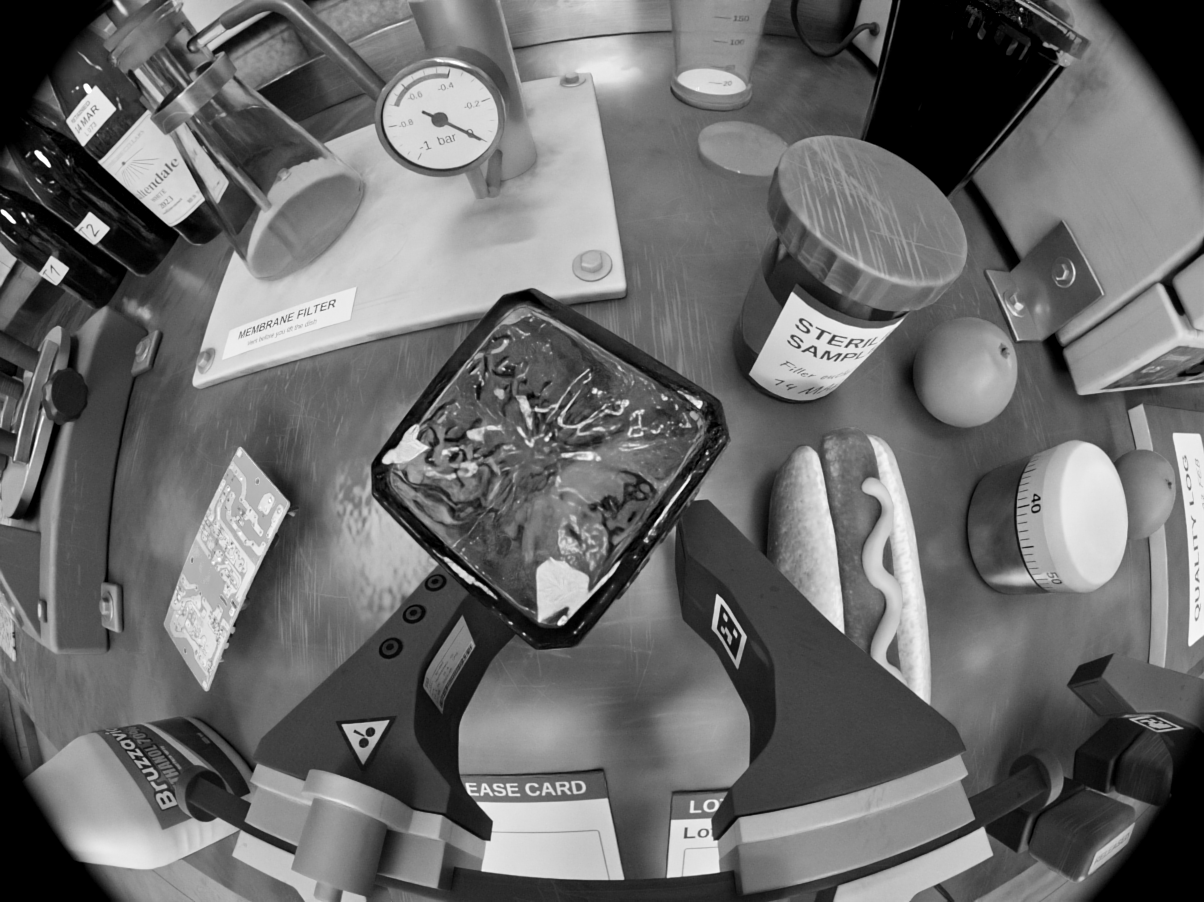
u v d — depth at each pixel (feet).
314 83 0.873
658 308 0.637
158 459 0.670
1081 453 0.328
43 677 0.534
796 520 0.417
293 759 0.171
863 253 0.285
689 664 0.500
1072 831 0.192
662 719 0.483
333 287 0.679
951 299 0.604
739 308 0.627
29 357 0.433
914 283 0.276
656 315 0.634
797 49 0.866
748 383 0.593
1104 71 0.188
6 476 0.453
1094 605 0.424
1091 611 0.423
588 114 0.750
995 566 0.435
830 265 0.304
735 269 0.647
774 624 0.249
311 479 0.614
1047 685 0.407
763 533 0.536
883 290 0.291
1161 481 0.321
